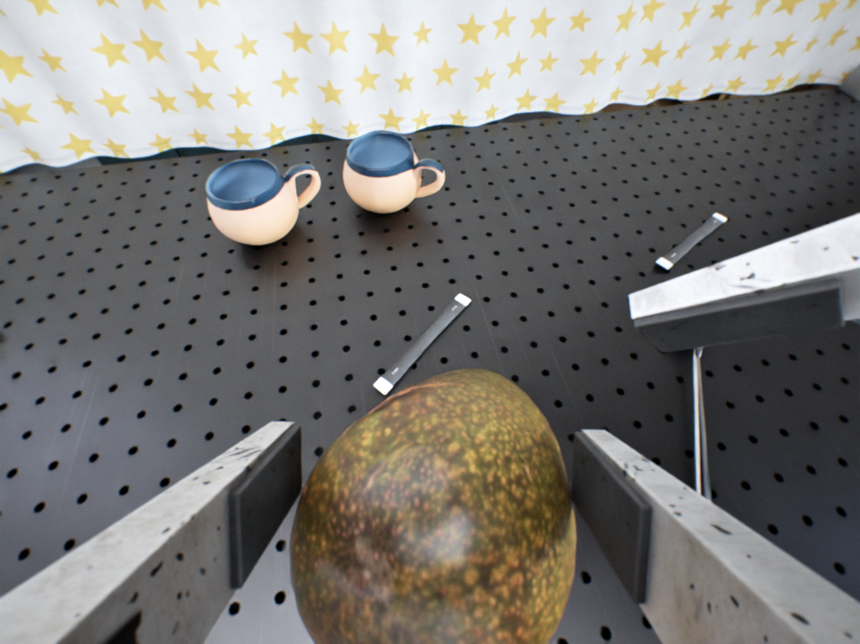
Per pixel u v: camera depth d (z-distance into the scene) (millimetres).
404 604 69
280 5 360
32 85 374
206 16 342
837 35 498
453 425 87
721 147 459
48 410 271
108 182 414
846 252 62
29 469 249
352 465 85
